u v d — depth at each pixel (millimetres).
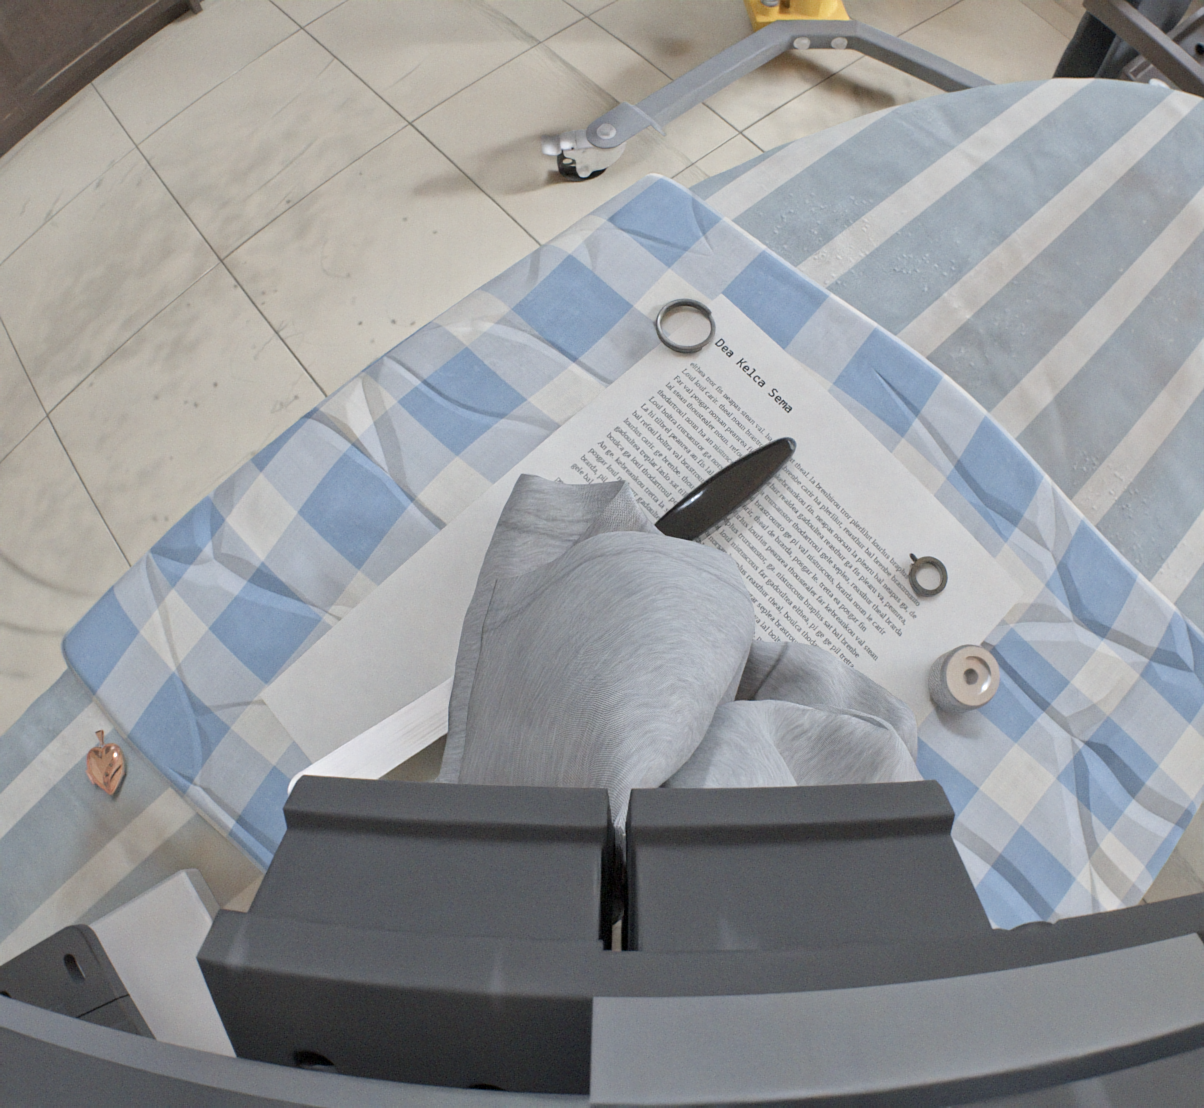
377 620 357
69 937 297
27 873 328
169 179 1485
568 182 1458
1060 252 403
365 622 357
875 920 59
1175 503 369
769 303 393
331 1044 51
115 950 305
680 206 405
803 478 371
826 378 383
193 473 1330
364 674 352
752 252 400
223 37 1586
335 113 1511
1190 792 332
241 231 1446
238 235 1444
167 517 1312
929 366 385
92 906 326
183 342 1391
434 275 1412
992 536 365
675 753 176
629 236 399
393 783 72
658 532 339
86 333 1402
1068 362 387
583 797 71
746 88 1514
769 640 354
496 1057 51
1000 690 348
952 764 341
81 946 296
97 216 1470
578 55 1538
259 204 1460
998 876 329
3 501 1323
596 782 162
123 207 1472
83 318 1410
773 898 62
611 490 353
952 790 338
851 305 394
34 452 1346
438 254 1423
